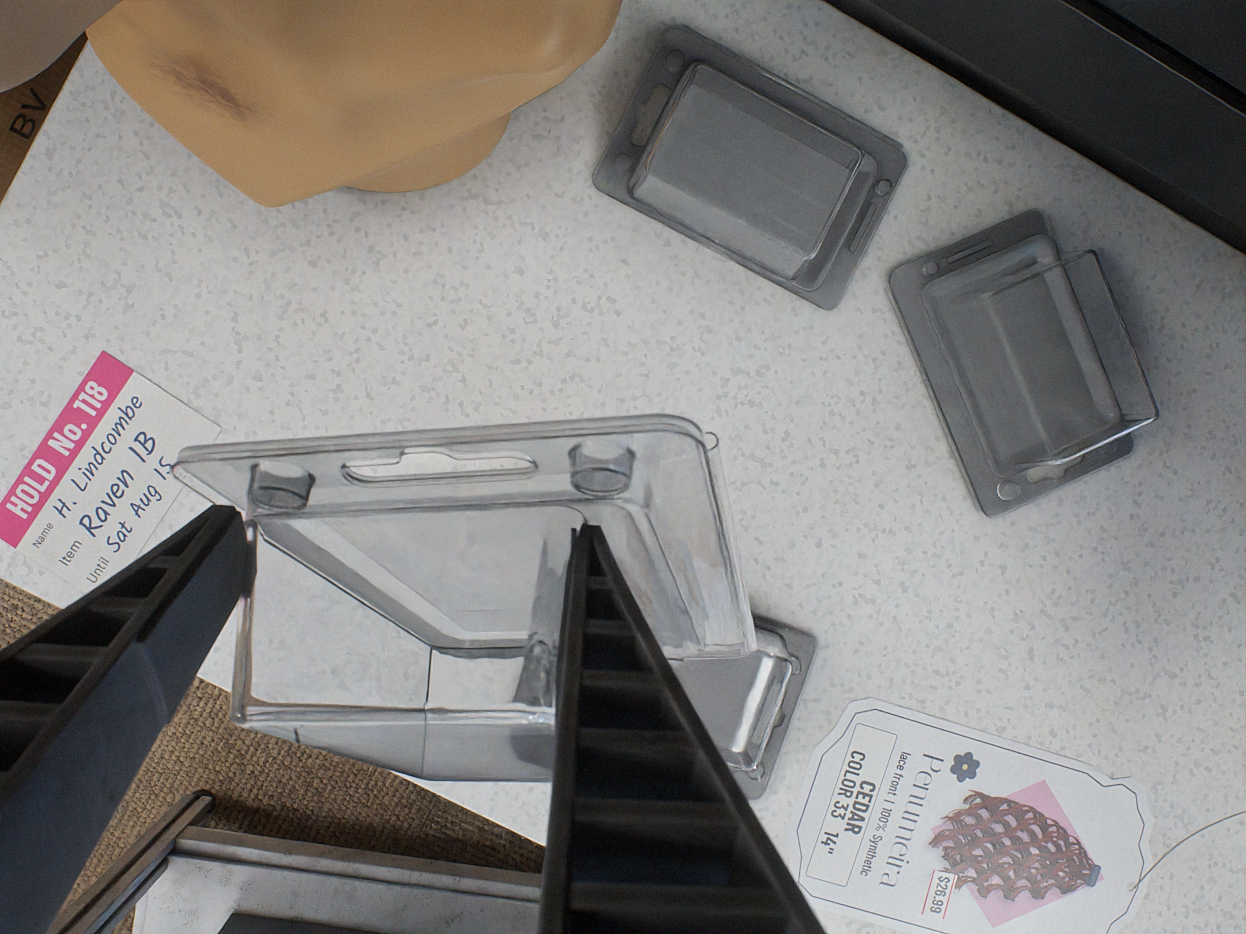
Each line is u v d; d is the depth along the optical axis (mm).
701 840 95
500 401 402
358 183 380
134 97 325
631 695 112
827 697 419
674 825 93
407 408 399
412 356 398
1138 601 428
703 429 409
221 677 398
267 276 392
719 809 95
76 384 388
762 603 415
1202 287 424
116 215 387
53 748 97
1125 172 449
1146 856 433
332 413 397
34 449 388
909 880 425
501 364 401
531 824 411
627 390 406
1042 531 423
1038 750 427
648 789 106
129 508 392
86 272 387
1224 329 426
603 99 400
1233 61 314
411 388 399
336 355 396
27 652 110
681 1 400
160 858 1062
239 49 274
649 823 93
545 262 401
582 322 403
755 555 414
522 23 254
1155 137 378
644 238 404
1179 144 374
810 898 422
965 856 426
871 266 412
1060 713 428
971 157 413
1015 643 425
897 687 421
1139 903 434
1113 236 420
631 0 399
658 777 105
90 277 387
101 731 106
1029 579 424
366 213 394
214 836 1120
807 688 418
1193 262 423
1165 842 435
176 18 262
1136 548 427
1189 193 404
